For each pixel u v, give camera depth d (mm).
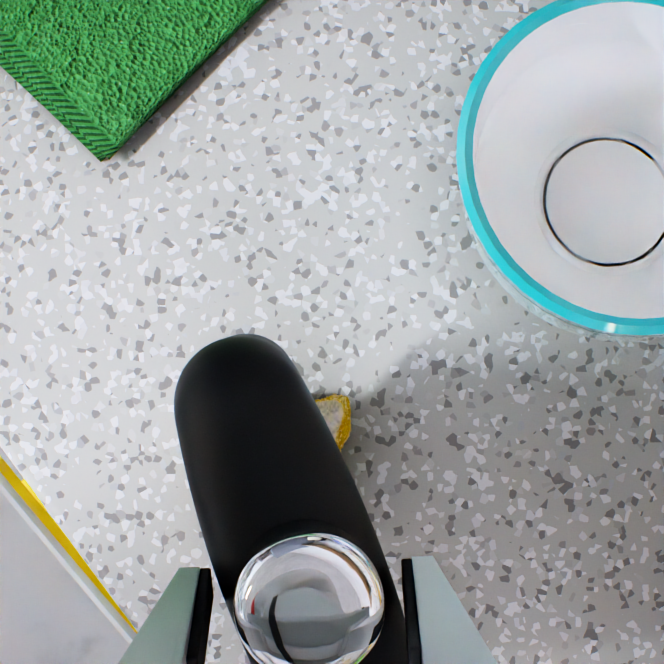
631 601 407
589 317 348
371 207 416
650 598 407
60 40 417
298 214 418
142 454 418
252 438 266
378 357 415
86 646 542
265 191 419
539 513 410
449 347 413
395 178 416
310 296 417
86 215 422
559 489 410
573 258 405
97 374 420
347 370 415
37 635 544
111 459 419
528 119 395
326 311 416
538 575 409
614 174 405
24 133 424
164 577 416
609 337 363
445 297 414
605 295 395
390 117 417
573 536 409
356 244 416
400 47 418
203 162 420
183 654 244
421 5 418
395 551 412
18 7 418
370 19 419
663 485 408
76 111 416
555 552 409
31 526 546
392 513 413
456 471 412
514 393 412
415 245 415
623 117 401
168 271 420
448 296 414
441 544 411
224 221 419
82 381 420
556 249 405
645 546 407
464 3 417
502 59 353
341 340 415
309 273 417
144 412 418
